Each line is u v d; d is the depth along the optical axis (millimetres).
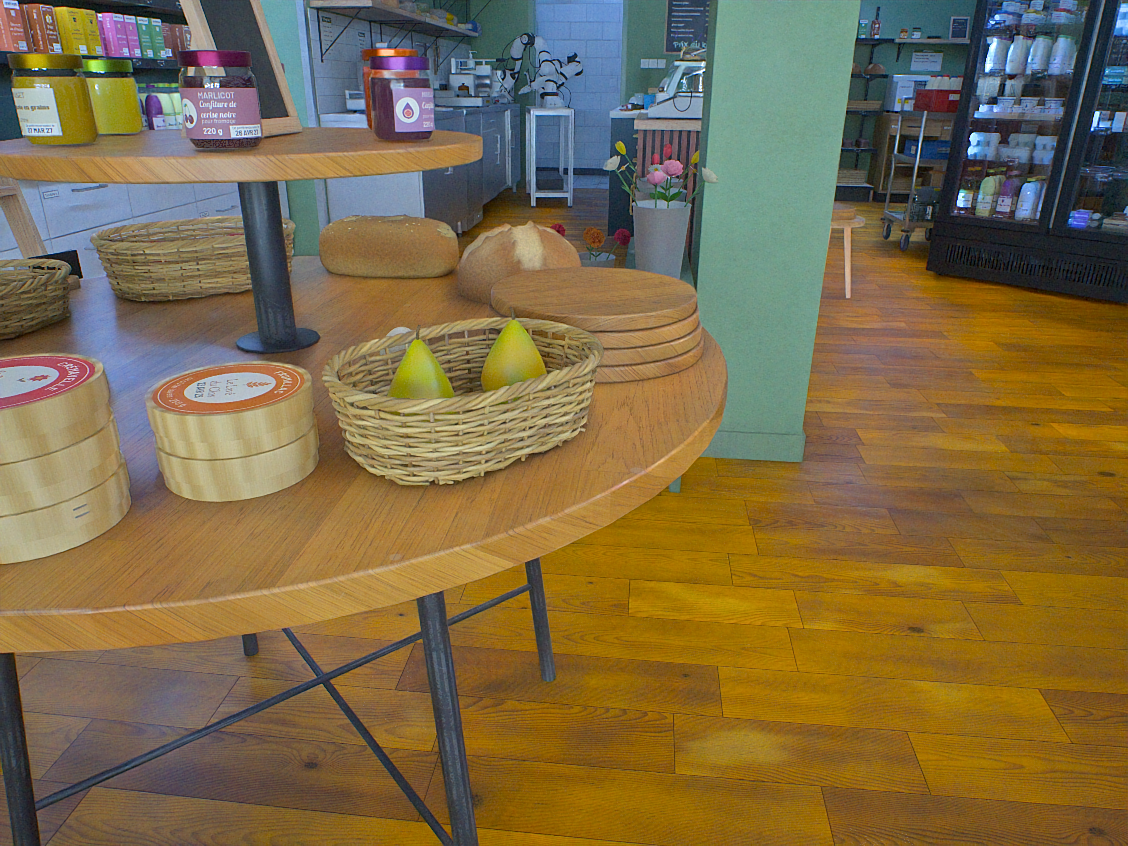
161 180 650
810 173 2093
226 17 824
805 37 1968
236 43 836
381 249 1279
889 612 1720
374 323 1052
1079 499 2204
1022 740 1379
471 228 6308
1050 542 1992
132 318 1066
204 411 579
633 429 734
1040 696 1480
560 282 968
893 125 7696
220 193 3947
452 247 1294
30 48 2938
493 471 652
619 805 1250
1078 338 3664
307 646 1598
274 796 1258
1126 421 2736
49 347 947
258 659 1560
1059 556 1931
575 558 1909
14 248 2665
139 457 669
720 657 1580
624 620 1688
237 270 1180
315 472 647
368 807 1241
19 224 2266
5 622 473
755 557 1919
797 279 2206
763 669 1548
